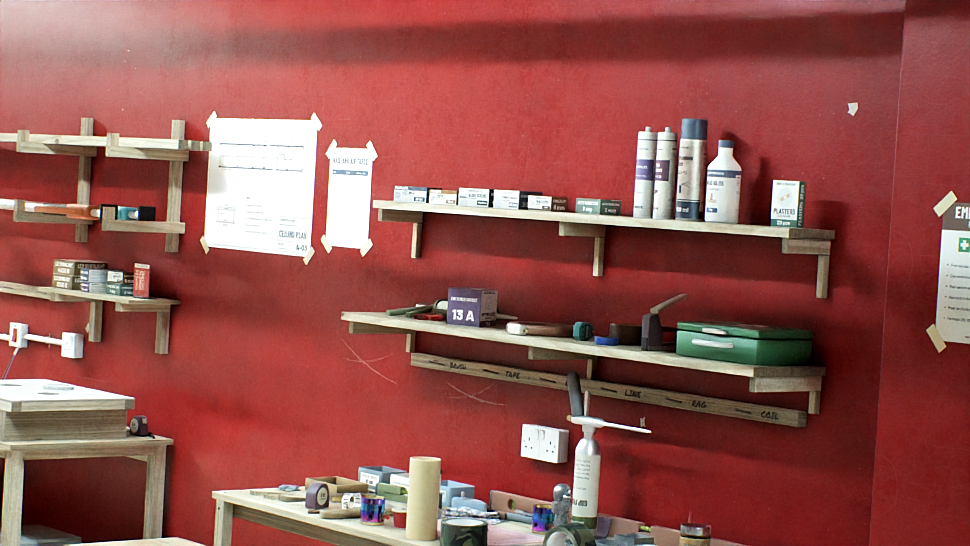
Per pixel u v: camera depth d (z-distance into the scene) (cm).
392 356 632.0
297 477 667.0
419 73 624.9
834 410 504.3
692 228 518.1
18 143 744.9
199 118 713.1
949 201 461.6
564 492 541.6
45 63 792.4
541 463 581.6
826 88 508.1
